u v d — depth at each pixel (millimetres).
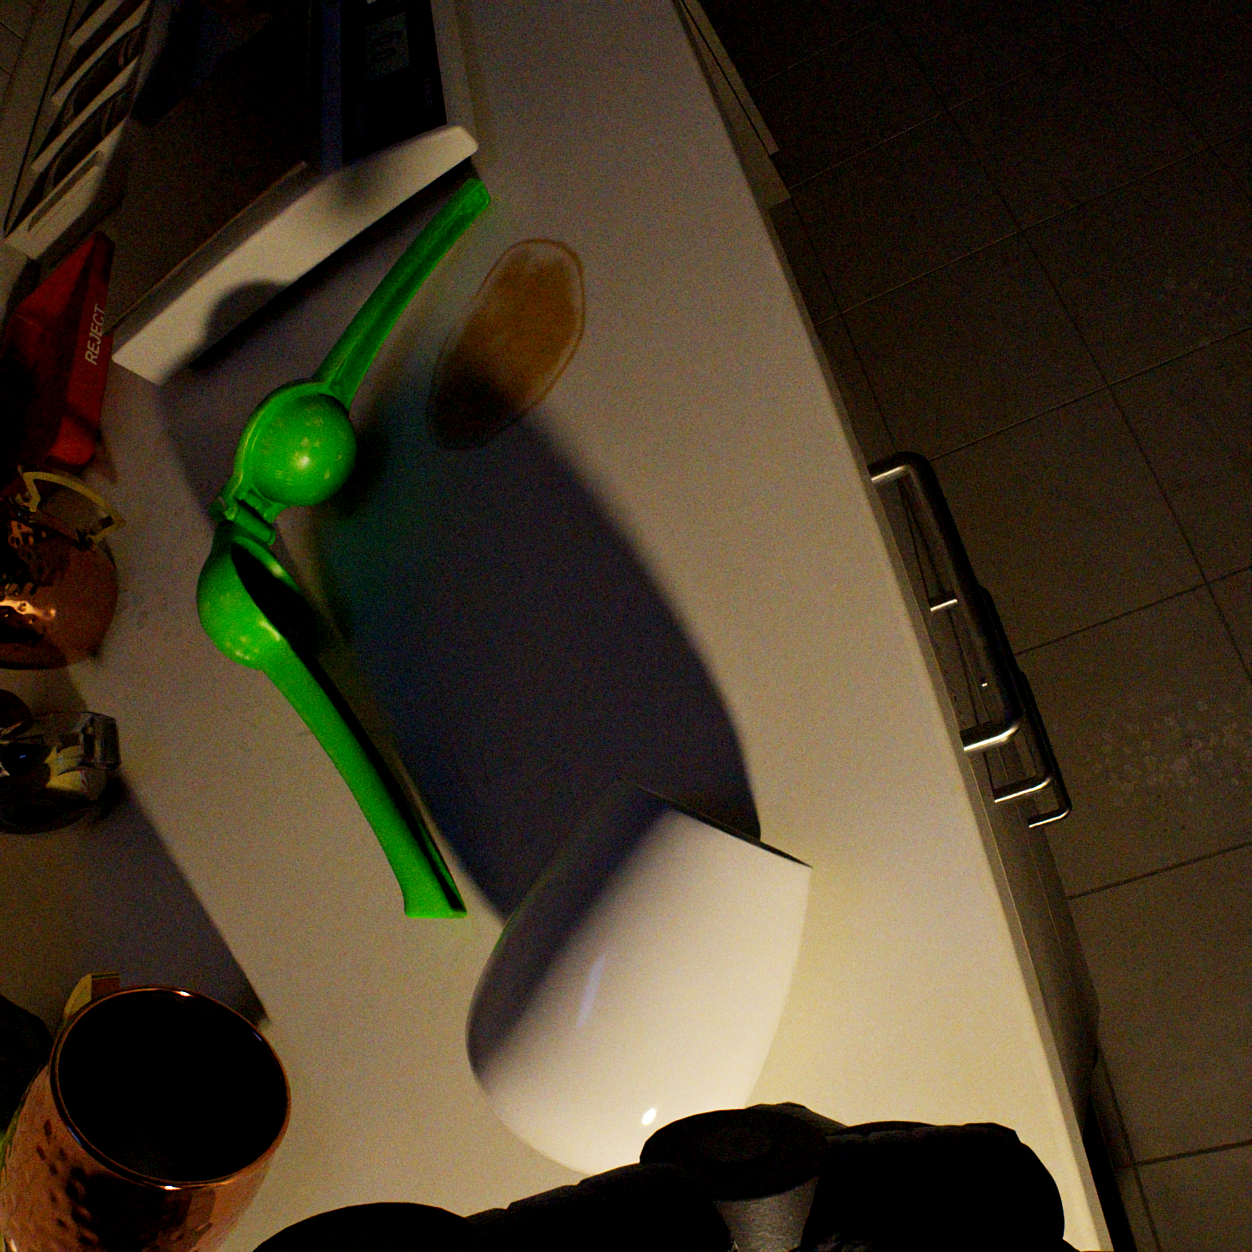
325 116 432
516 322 380
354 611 376
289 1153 311
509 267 394
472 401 378
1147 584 1028
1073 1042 480
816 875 252
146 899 393
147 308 465
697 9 1123
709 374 323
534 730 313
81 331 559
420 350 407
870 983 236
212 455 471
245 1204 276
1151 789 963
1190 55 1187
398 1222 77
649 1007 191
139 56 668
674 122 374
